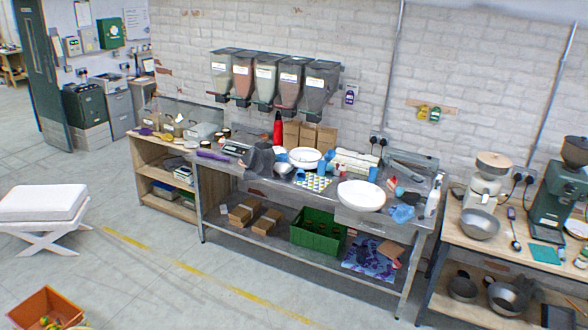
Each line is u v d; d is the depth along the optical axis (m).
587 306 2.232
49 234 2.645
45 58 3.817
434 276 2.134
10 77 6.854
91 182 3.799
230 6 2.646
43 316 2.045
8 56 7.429
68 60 4.208
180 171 3.133
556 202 1.930
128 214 3.333
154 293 2.514
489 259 2.562
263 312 2.432
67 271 2.624
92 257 2.785
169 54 3.105
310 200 3.072
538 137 2.056
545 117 1.993
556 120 2.000
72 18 4.100
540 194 2.002
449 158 2.390
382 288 2.356
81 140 4.410
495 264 2.550
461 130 2.279
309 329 2.326
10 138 4.697
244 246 3.036
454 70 2.148
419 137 2.429
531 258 1.812
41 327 2.030
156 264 2.776
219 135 2.819
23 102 6.079
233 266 2.816
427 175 2.487
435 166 2.174
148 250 2.912
